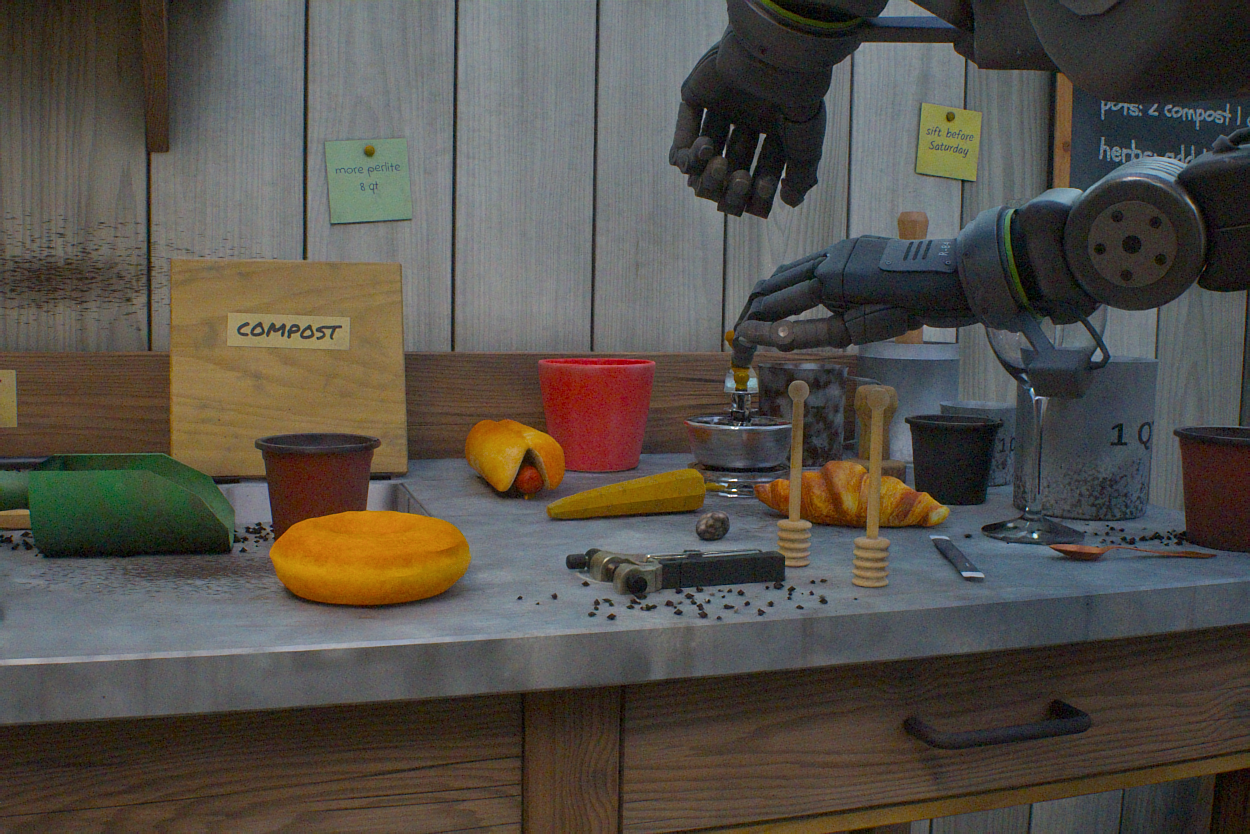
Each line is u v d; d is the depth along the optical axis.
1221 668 0.783
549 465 0.961
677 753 0.671
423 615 0.623
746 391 1.023
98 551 0.732
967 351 1.402
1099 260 0.590
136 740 0.584
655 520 0.894
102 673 0.538
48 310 1.108
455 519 0.882
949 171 1.370
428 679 0.583
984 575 0.733
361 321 1.070
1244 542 0.802
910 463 1.216
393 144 1.185
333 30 1.159
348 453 0.763
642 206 1.269
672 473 0.918
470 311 1.226
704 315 1.301
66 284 1.110
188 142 1.130
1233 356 1.522
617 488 0.896
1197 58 0.220
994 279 0.621
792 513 0.752
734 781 0.683
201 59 1.126
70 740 0.574
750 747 0.684
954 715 0.723
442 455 1.192
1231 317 1.515
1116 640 0.754
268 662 0.560
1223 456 0.797
